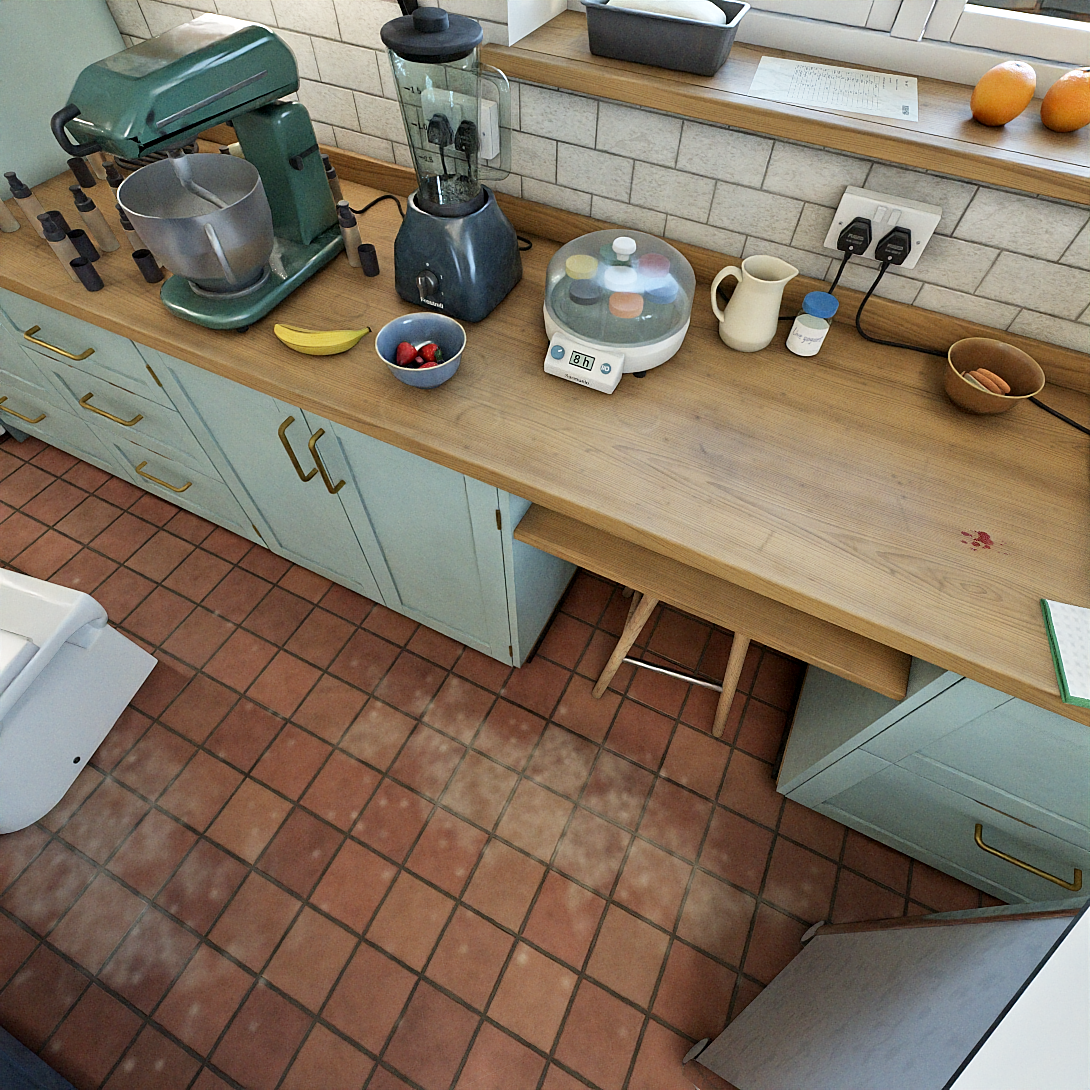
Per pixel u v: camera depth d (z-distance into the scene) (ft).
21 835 4.627
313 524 4.747
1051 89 2.825
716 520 2.783
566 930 4.360
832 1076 2.393
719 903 4.477
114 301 3.606
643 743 5.127
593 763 5.025
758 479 2.930
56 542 6.135
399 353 3.180
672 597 3.219
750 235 3.556
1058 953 1.936
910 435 3.122
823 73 3.247
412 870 4.553
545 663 5.516
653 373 3.350
